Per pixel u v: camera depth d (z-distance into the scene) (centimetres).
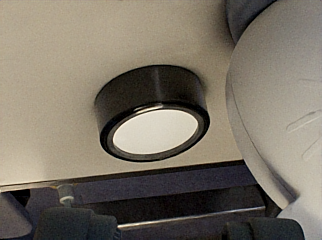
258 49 30.1
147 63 36.3
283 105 28.9
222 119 41.3
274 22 30.0
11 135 39.0
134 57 35.7
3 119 37.8
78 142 40.6
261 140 29.8
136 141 37.8
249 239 11.2
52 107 37.7
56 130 39.4
